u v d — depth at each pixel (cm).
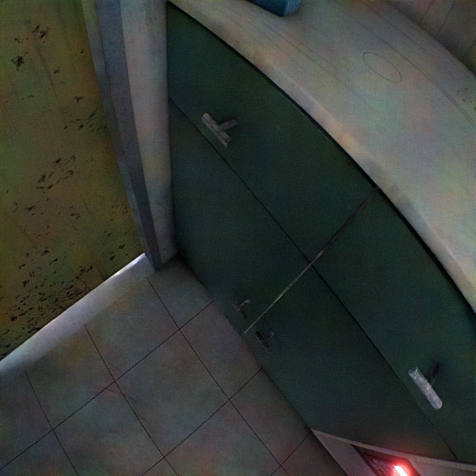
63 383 82.6
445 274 21.6
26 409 75.3
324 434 74.4
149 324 97.8
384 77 30.1
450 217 21.7
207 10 29.4
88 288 94.3
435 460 33.8
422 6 44.7
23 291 67.1
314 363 54.2
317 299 41.6
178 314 101.3
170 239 96.8
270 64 26.2
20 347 83.7
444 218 21.5
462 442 27.1
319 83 25.9
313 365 55.1
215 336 100.4
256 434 87.9
